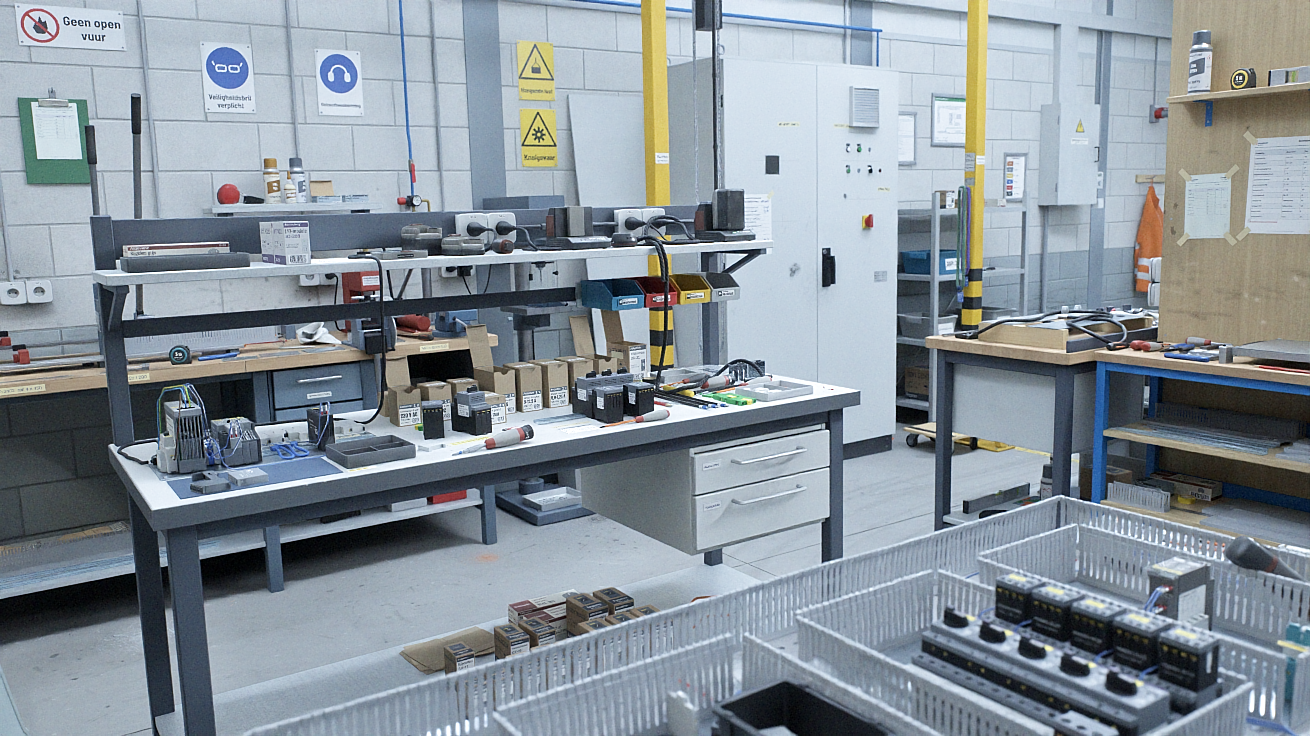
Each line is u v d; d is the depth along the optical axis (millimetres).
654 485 2662
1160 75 7932
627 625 1099
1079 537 1511
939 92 6562
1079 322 3556
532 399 2579
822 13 5939
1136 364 3220
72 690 3087
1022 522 1482
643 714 1006
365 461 2062
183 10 4070
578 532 4470
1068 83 7209
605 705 981
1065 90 7198
